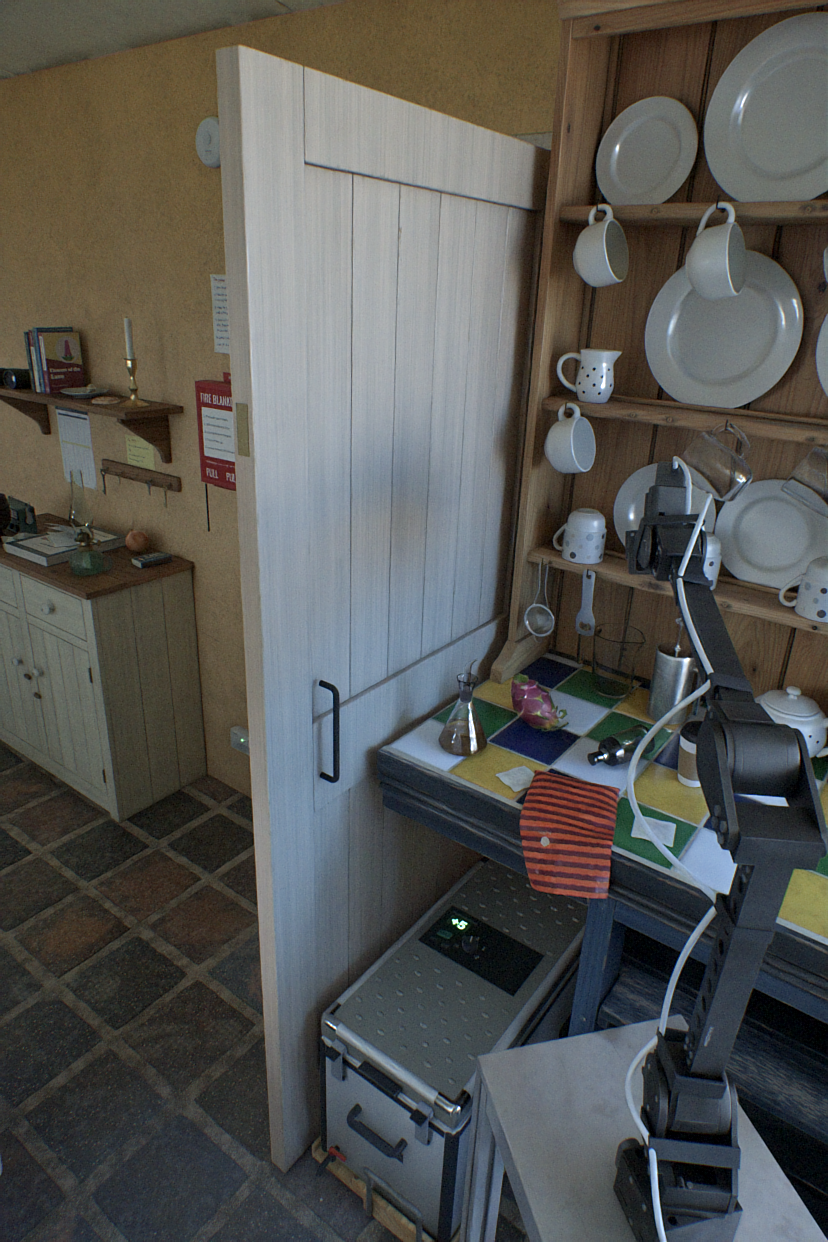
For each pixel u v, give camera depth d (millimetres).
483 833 1353
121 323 2503
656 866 1176
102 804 2707
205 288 2233
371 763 1487
